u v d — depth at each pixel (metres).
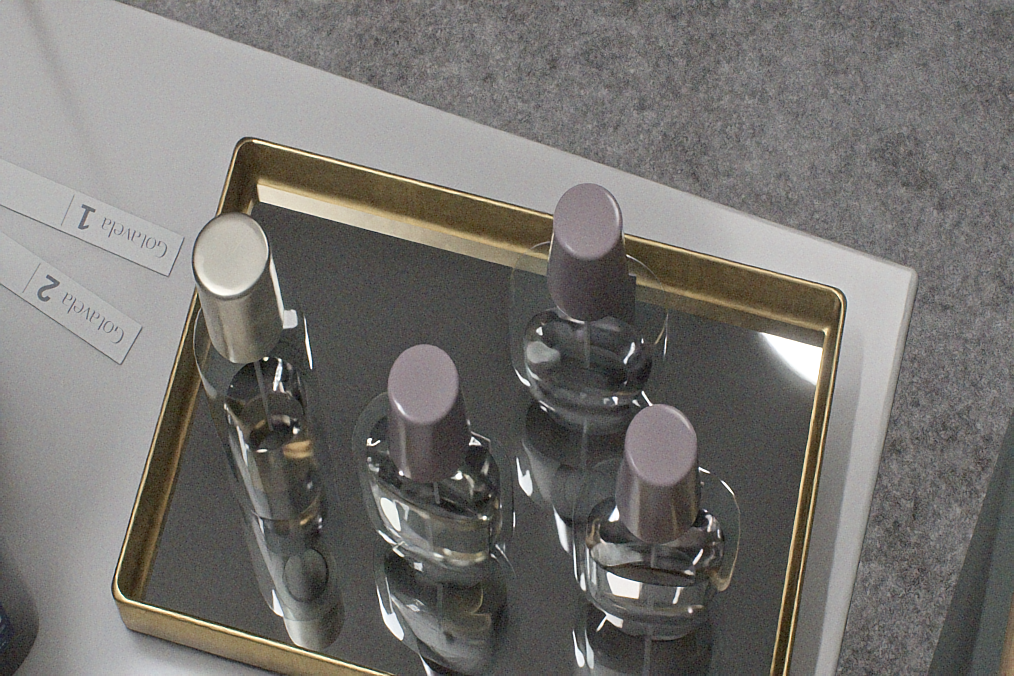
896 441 1.701
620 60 1.838
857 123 1.808
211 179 0.919
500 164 0.918
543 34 1.849
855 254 0.897
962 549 1.666
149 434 0.876
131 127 0.930
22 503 0.866
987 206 1.776
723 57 1.836
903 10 1.848
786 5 1.853
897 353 0.881
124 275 0.903
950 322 1.738
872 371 0.877
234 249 0.746
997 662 0.845
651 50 1.840
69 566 0.856
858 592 1.655
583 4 1.859
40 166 0.924
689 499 0.749
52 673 0.840
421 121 0.927
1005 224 1.769
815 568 0.847
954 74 1.823
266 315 0.758
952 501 1.681
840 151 1.799
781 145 1.802
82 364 0.889
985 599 0.982
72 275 0.904
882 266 0.895
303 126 0.928
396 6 1.864
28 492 0.868
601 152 1.805
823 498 0.858
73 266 0.906
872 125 1.807
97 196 0.918
